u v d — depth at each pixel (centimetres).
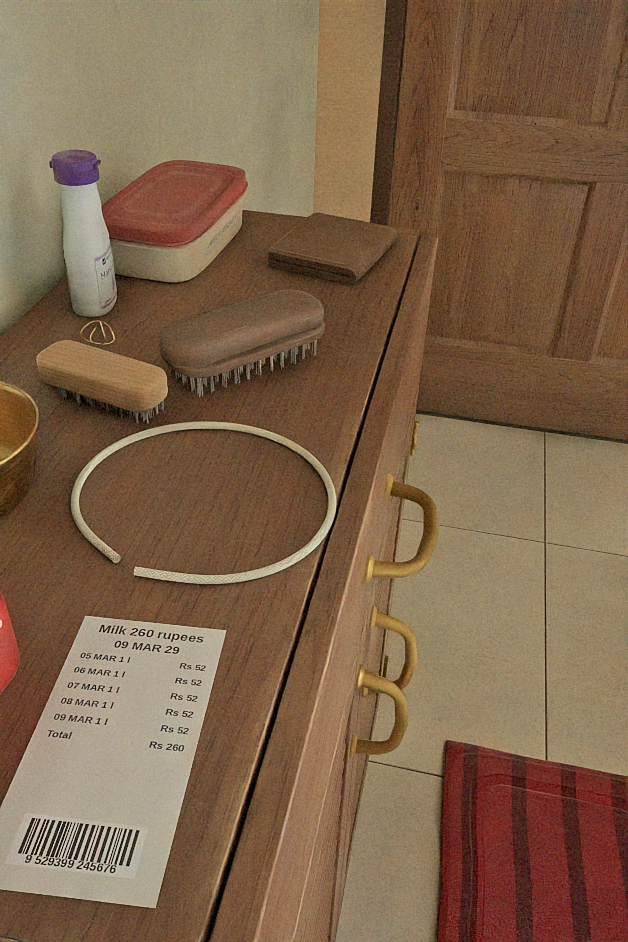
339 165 181.0
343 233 81.3
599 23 156.0
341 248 78.4
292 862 40.6
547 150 170.3
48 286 75.9
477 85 166.5
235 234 84.2
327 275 76.6
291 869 40.7
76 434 56.9
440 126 172.0
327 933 91.8
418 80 167.8
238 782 36.8
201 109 107.8
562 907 117.1
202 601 45.1
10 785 36.3
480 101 168.3
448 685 146.9
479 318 195.7
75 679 40.8
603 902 117.8
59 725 38.7
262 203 144.3
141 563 47.3
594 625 159.0
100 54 79.1
